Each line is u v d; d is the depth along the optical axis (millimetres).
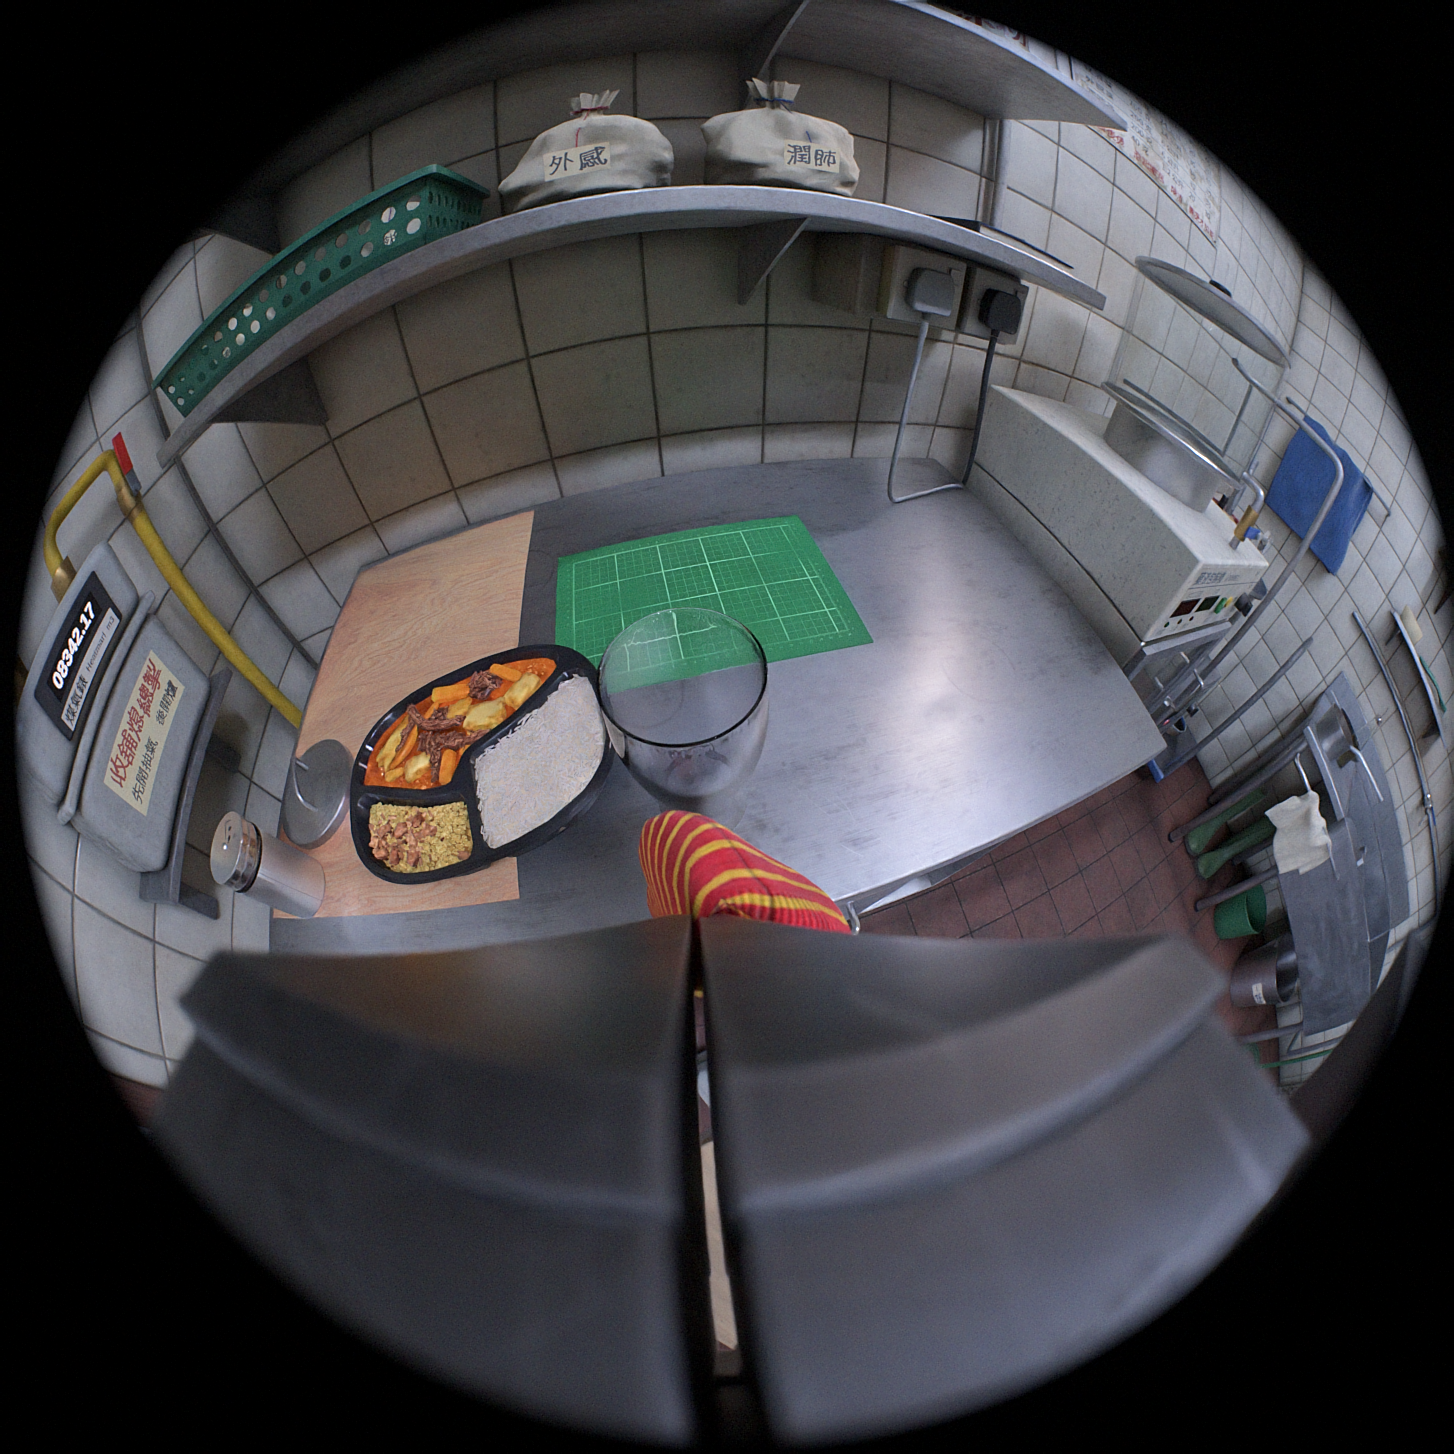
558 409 466
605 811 328
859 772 346
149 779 151
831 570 472
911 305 299
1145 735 361
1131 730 365
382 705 379
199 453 211
